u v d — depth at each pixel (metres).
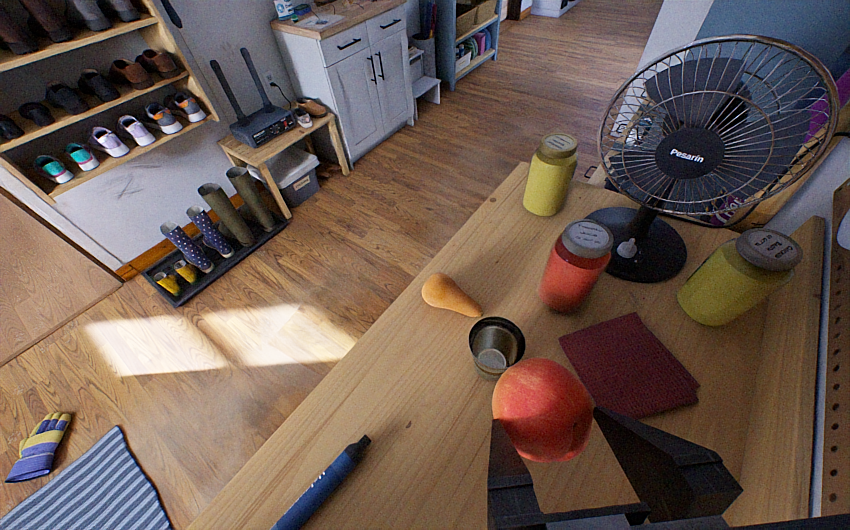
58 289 1.918
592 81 3.059
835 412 0.357
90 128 1.499
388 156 2.529
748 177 0.474
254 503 0.470
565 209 0.795
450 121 2.788
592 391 0.520
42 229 2.268
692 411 0.505
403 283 1.775
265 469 0.495
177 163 1.875
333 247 1.975
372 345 0.609
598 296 0.640
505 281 0.677
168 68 1.396
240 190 1.825
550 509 0.443
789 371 0.464
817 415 0.417
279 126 1.929
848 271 0.446
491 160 2.407
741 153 0.467
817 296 0.511
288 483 0.482
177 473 1.284
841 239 0.376
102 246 1.764
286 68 2.119
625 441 0.235
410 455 0.494
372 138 2.441
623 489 0.451
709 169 0.466
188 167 1.928
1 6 1.052
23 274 2.013
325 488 0.452
